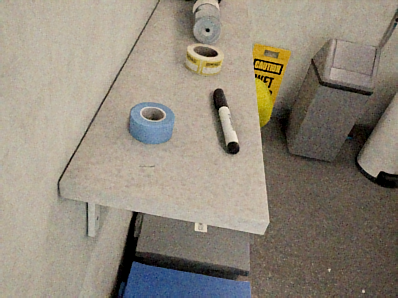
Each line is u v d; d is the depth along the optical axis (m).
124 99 0.475
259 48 2.668
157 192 0.358
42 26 0.247
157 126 0.400
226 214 0.354
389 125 2.445
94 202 0.357
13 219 0.263
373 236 2.190
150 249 1.093
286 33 2.612
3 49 0.203
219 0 0.857
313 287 1.830
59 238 0.393
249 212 0.360
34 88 0.254
